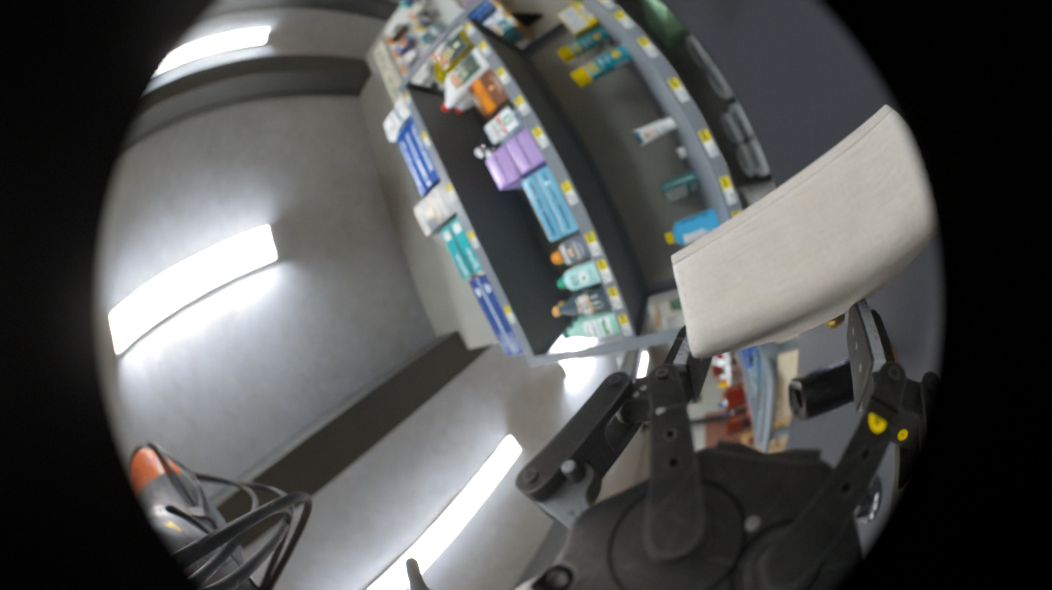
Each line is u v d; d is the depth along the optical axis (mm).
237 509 391
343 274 1356
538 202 651
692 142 439
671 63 552
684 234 603
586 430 79
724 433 3871
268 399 877
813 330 250
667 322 6520
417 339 1758
